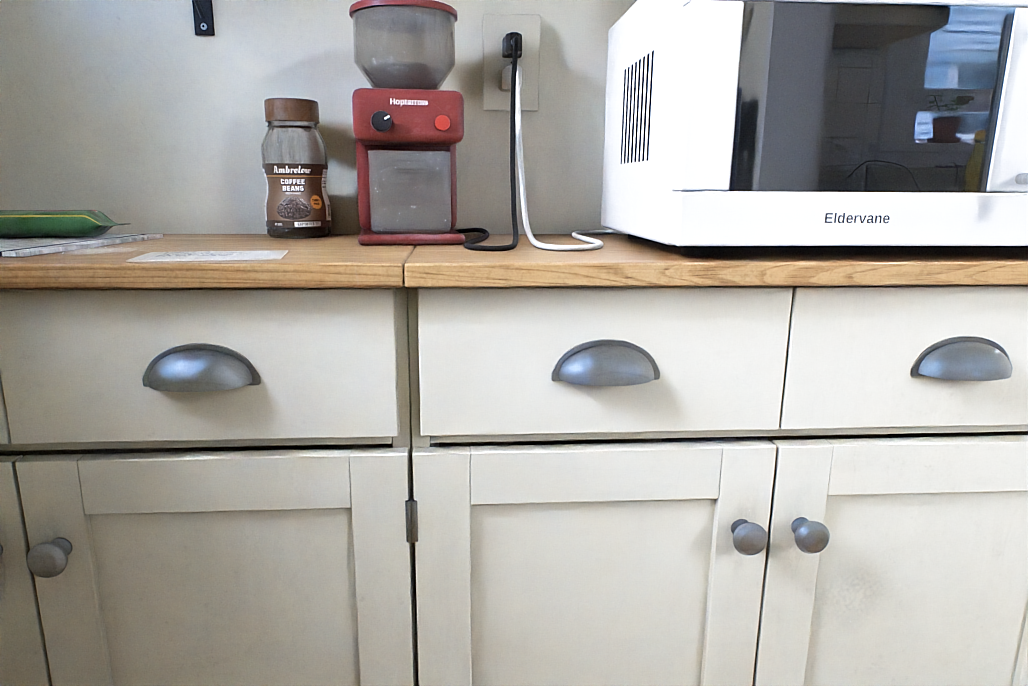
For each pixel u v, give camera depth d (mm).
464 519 676
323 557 684
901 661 760
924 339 666
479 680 728
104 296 605
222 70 890
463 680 718
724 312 647
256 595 689
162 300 609
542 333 639
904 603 743
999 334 671
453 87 914
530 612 714
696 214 602
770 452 683
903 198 612
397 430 652
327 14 884
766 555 715
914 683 767
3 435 627
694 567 715
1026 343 675
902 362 670
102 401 626
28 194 908
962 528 726
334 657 710
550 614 716
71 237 792
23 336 608
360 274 595
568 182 952
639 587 716
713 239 608
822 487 695
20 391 619
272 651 704
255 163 919
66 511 647
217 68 889
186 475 647
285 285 593
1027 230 626
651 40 678
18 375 615
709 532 707
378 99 726
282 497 658
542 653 726
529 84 895
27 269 576
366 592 687
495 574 701
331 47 893
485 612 710
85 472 640
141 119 897
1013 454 702
